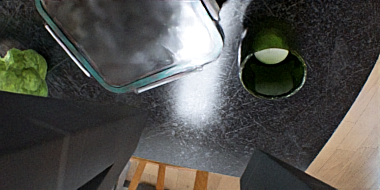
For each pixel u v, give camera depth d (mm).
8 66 308
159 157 518
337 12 260
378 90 1171
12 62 312
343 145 1506
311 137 405
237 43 316
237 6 283
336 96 340
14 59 315
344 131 1422
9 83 298
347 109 352
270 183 55
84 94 430
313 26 280
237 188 2053
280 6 273
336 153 1569
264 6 277
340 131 1428
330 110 359
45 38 360
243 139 436
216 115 408
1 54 400
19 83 313
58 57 382
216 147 464
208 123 424
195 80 368
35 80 338
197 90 380
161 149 498
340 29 273
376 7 236
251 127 413
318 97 348
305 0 261
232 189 2077
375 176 1695
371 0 233
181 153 495
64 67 395
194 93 385
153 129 460
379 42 267
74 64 386
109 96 422
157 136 472
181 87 381
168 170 2032
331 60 304
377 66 1079
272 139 424
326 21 271
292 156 447
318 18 271
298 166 465
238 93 370
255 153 67
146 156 525
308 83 335
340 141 1486
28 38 365
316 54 304
